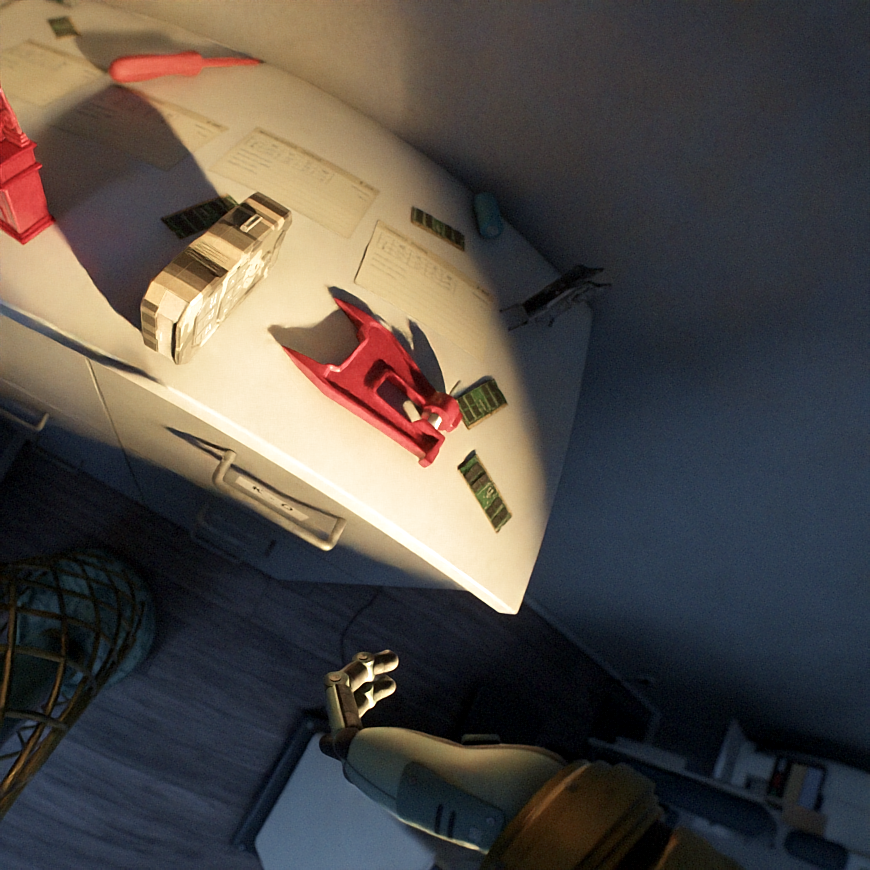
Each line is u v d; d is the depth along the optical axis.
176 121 0.238
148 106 0.228
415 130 0.295
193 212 0.247
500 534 0.333
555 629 1.655
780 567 0.510
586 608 1.300
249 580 1.234
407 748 0.133
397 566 0.449
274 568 0.981
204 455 0.405
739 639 0.810
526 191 0.306
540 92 0.195
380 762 0.137
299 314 0.276
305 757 1.193
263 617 1.248
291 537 0.574
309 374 0.269
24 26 0.174
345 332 0.288
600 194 0.259
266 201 0.195
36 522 1.044
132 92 0.222
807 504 0.369
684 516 0.615
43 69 0.191
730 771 1.108
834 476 0.299
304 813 1.026
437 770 0.121
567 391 0.370
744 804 0.504
